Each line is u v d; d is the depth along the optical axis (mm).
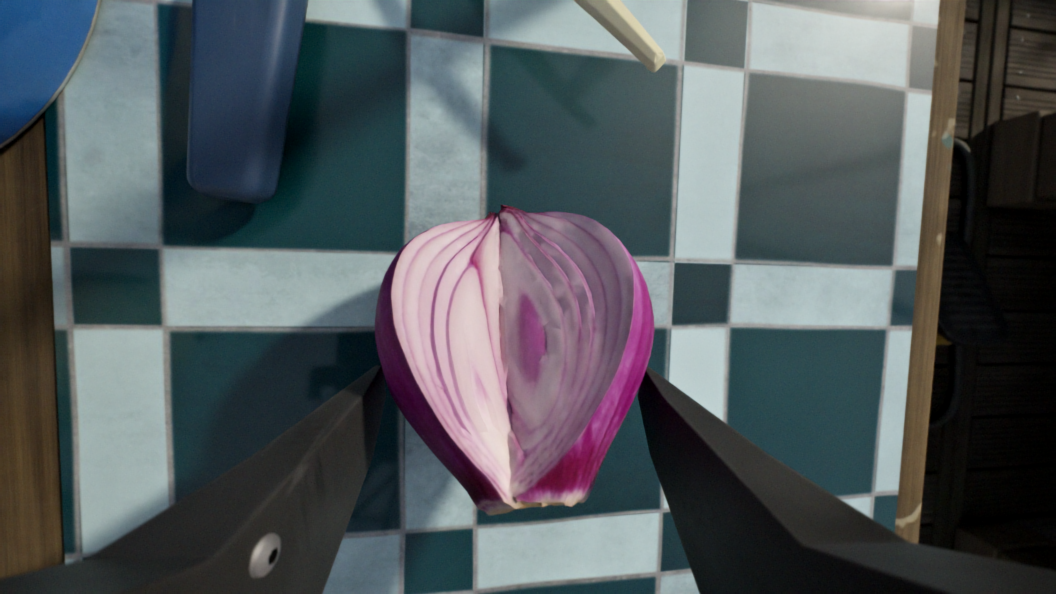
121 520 136
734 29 159
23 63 111
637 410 163
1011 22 1139
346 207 141
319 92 137
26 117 121
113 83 128
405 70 141
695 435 88
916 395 187
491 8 144
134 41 128
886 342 180
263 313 139
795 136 167
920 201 178
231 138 119
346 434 91
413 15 140
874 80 171
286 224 138
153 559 57
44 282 129
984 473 1227
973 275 1030
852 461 181
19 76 112
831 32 166
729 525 79
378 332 98
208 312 136
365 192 142
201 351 137
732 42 160
